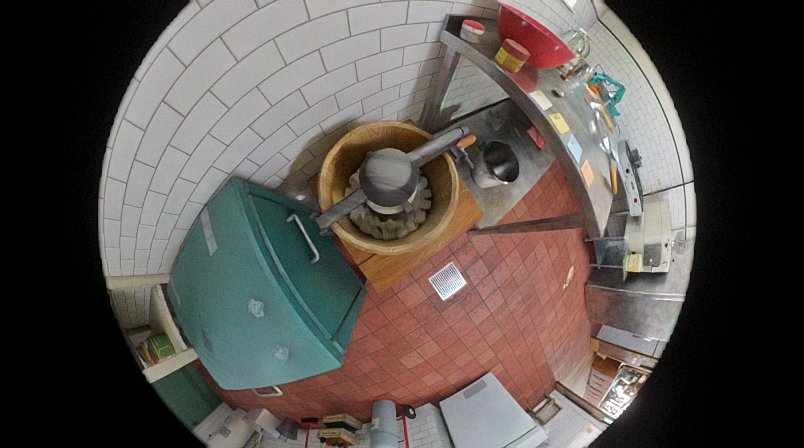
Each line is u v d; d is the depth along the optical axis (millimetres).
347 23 185
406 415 767
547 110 257
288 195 663
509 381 969
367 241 372
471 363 1001
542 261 1135
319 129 461
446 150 360
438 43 339
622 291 525
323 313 316
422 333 1027
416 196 543
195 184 235
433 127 969
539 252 1142
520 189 979
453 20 241
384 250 334
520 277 1109
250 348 211
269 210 358
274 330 225
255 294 231
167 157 112
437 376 977
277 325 227
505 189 970
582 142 259
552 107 262
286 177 552
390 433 524
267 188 517
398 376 967
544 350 1024
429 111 665
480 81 671
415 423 721
